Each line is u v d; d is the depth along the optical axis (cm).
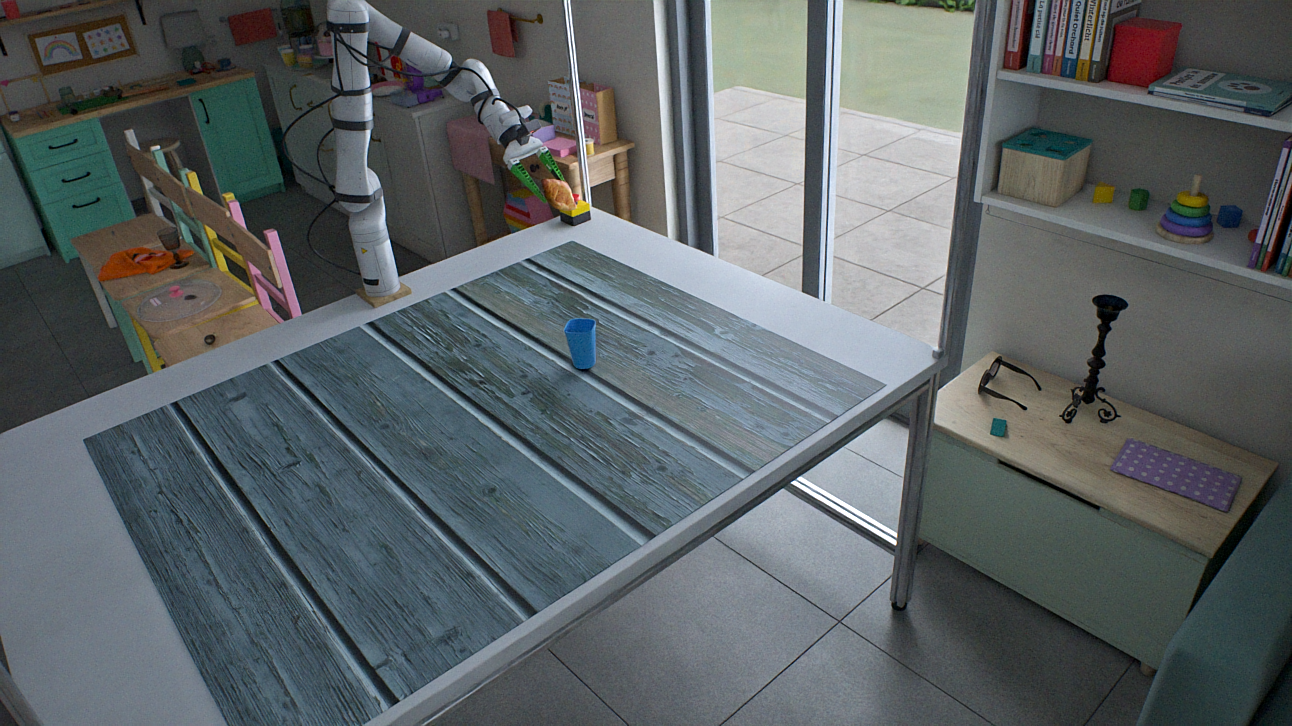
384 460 174.9
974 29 157.3
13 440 190.4
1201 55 184.9
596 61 340.6
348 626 138.8
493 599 141.7
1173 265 207.7
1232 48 179.8
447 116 396.5
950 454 229.0
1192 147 193.9
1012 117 209.8
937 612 233.1
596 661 227.9
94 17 488.9
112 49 500.0
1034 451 214.5
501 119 206.4
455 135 377.6
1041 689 210.2
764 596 242.6
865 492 275.4
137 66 513.4
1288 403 199.5
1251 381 204.1
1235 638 146.7
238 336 295.0
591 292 229.3
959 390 238.4
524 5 360.8
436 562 149.7
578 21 339.0
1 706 225.9
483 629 136.5
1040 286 237.1
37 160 450.9
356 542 155.2
